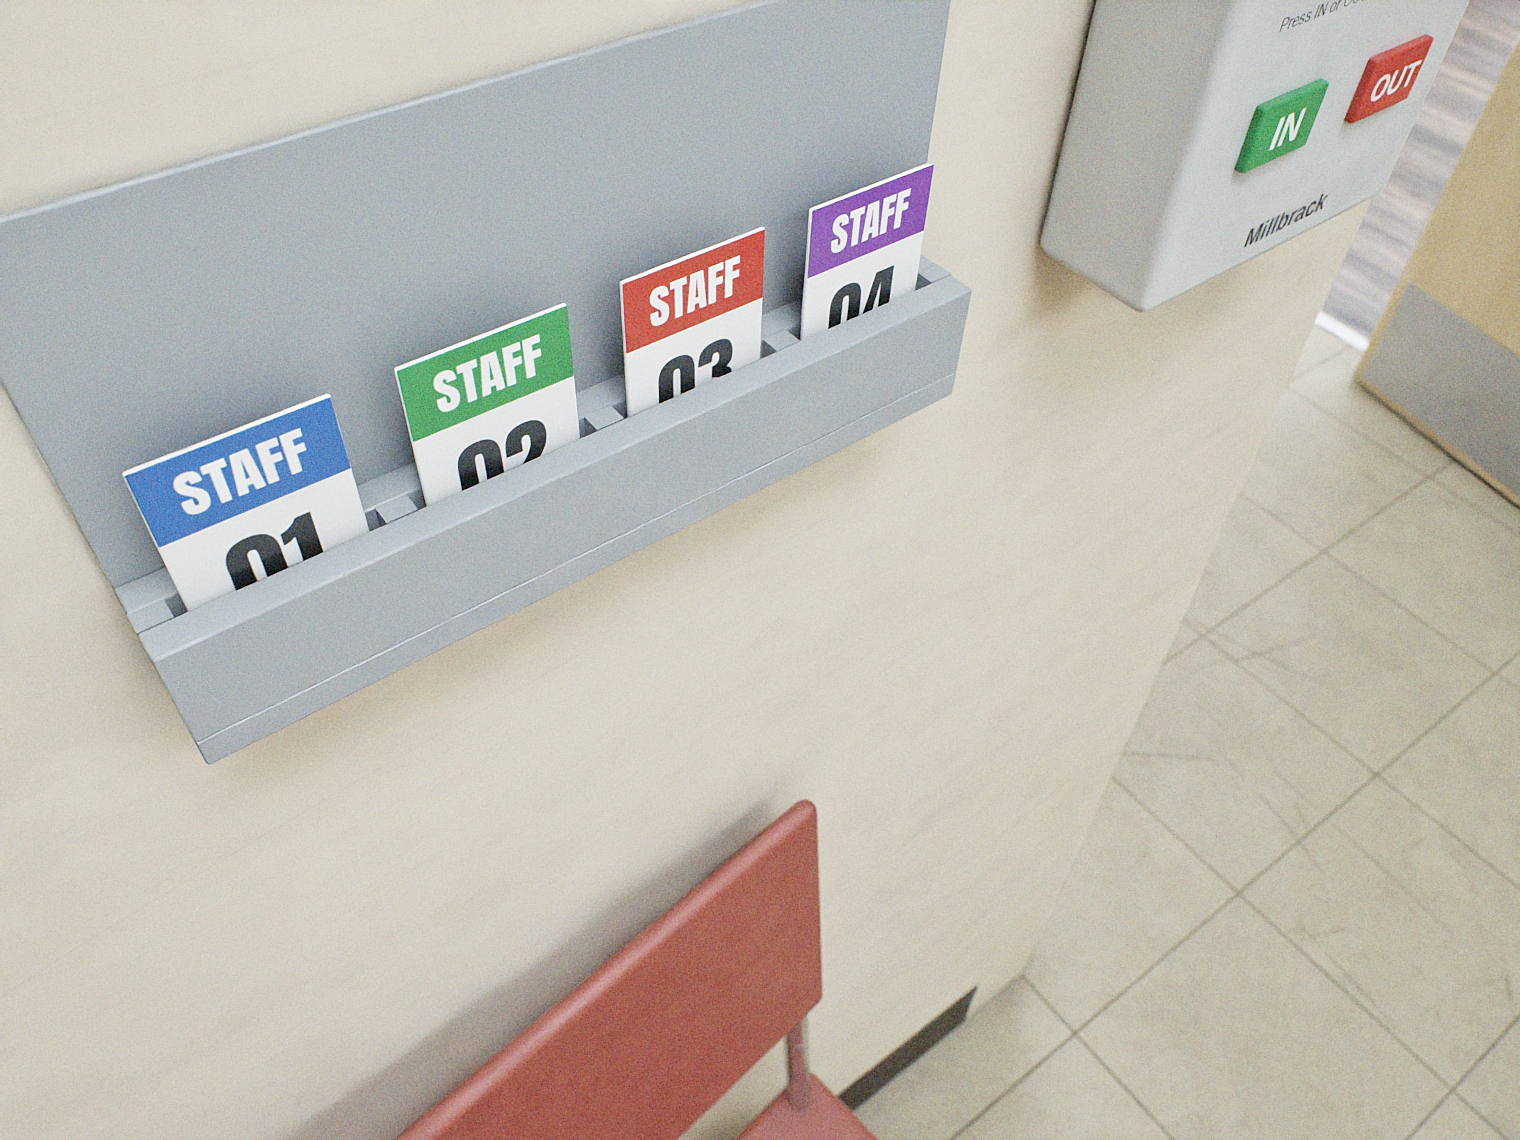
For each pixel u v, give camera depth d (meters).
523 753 0.523
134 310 0.294
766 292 0.430
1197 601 1.899
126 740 0.382
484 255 0.347
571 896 0.632
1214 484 0.844
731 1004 0.721
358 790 0.469
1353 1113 1.381
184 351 0.308
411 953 0.568
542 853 0.586
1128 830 1.619
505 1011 0.668
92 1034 0.461
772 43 0.363
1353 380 2.290
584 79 0.331
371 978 0.560
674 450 0.401
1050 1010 1.450
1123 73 0.446
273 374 0.328
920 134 0.428
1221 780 1.677
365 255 0.323
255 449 0.319
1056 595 0.790
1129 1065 1.409
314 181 0.302
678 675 0.562
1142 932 1.521
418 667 0.446
